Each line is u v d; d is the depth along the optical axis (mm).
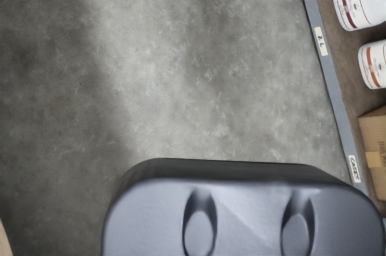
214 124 1700
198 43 1698
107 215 97
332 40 1826
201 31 1709
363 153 1854
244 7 1815
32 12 1413
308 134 1915
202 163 118
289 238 103
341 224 102
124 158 1519
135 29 1581
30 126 1380
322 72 1985
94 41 1505
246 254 100
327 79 1856
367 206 103
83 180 1444
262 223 100
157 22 1624
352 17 1807
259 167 118
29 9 1409
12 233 1323
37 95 1399
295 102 1897
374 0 1748
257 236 100
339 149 1993
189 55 1675
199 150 1659
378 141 1809
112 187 1489
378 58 1822
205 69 1703
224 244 99
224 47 1752
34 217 1359
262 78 1826
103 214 1465
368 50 1853
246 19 1815
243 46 1796
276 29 1884
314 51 1974
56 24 1448
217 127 1705
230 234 99
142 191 97
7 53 1365
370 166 1852
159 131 1590
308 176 110
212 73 1716
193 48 1686
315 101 1951
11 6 1383
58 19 1452
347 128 1845
